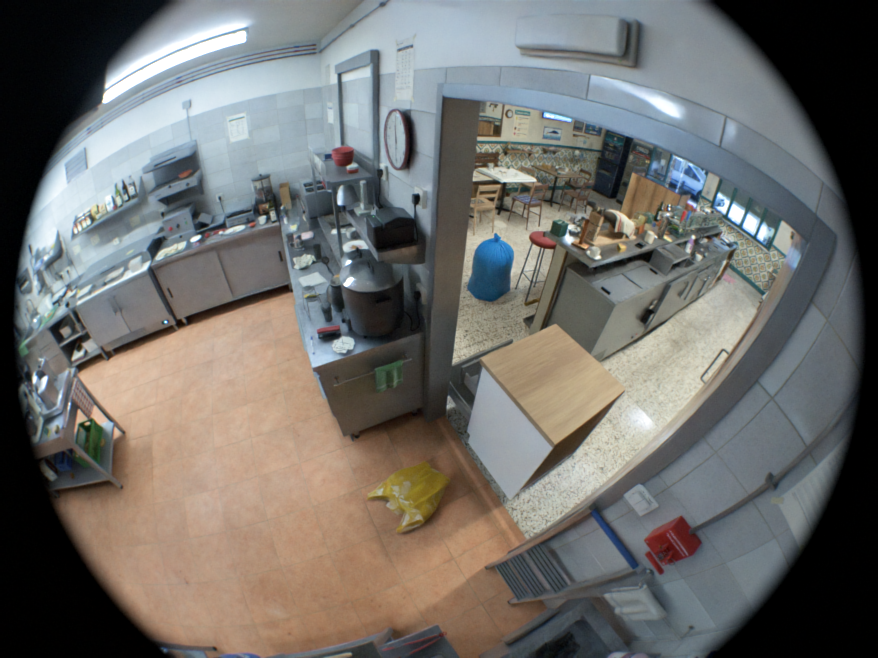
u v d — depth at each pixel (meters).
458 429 2.284
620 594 0.644
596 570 0.860
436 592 1.423
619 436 2.242
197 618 0.933
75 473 1.126
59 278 1.756
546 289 2.708
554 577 1.005
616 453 2.129
